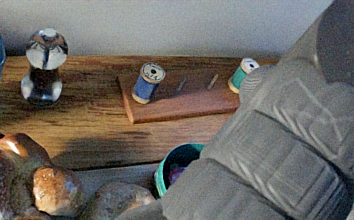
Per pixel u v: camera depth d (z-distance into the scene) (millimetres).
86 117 481
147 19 545
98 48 566
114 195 407
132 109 496
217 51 654
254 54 692
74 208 364
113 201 402
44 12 479
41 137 445
